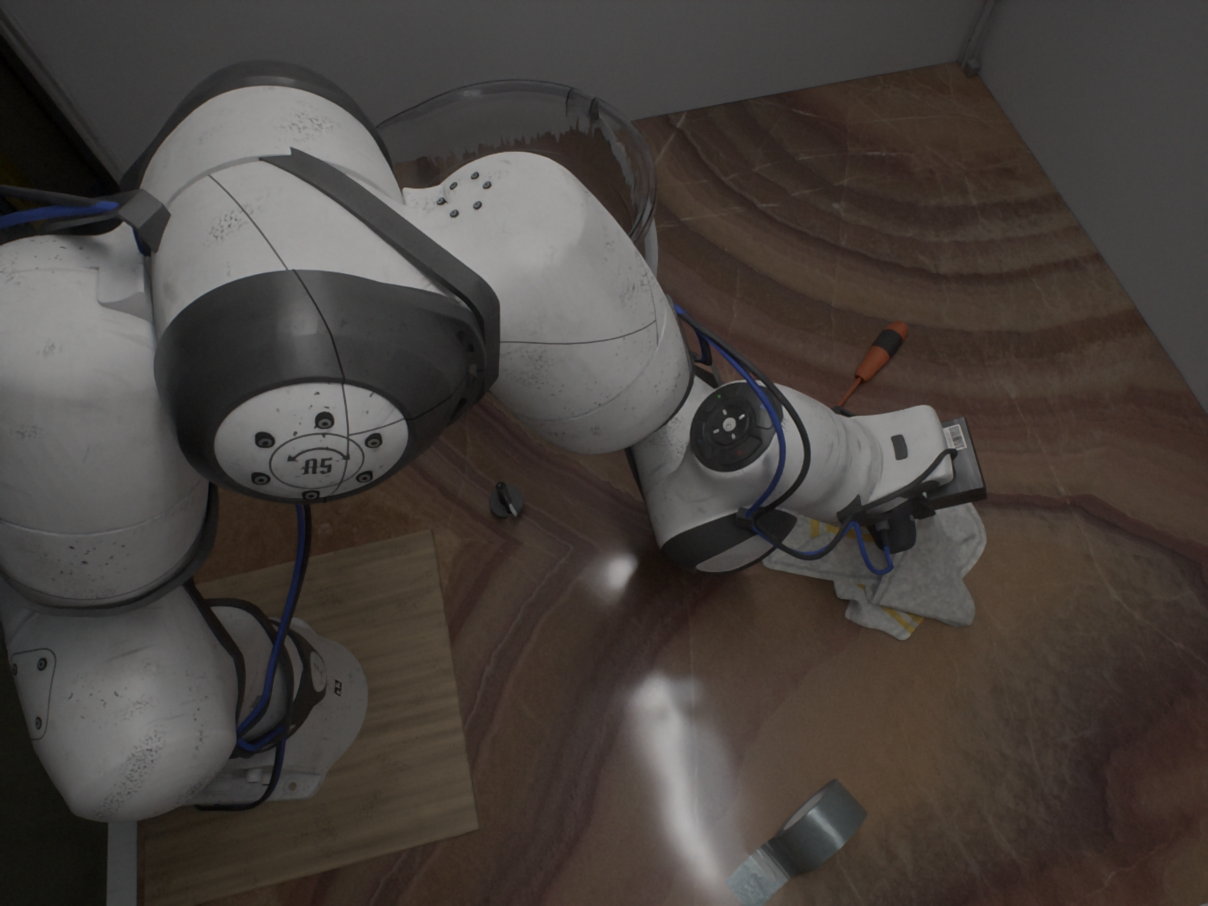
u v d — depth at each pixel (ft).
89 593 1.272
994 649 2.741
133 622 1.540
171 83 3.161
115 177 3.397
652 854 2.469
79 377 0.985
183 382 0.853
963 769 2.567
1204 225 2.953
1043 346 3.302
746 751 2.603
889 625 2.734
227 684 1.663
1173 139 2.997
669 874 2.443
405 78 3.414
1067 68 3.445
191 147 1.019
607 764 2.590
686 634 2.780
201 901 2.395
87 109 3.162
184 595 1.686
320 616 2.794
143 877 2.452
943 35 3.936
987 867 2.438
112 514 1.151
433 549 2.902
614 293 1.201
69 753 1.416
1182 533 2.922
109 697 1.445
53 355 0.966
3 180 5.864
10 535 1.145
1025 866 2.437
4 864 4.600
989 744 2.601
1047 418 3.148
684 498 1.940
